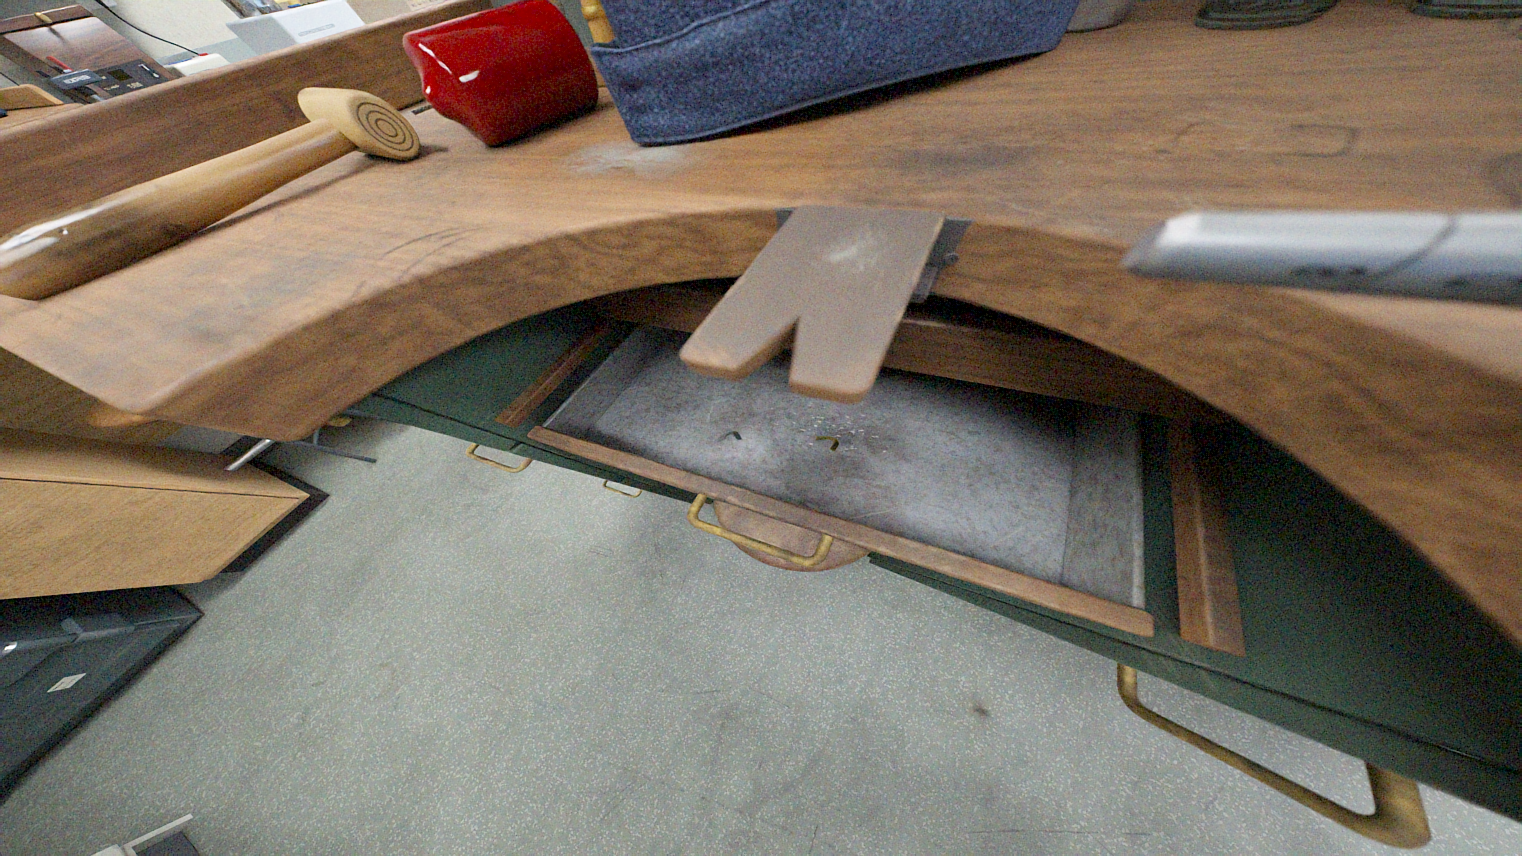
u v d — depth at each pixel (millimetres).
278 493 1046
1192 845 576
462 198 178
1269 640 138
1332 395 89
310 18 831
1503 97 115
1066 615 231
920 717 702
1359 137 113
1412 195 96
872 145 153
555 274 166
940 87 180
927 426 315
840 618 811
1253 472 168
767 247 122
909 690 726
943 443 304
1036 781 636
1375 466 88
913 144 149
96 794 802
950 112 162
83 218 168
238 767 797
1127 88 153
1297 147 114
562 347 292
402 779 749
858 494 288
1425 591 110
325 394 153
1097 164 123
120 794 796
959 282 143
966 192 124
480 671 843
